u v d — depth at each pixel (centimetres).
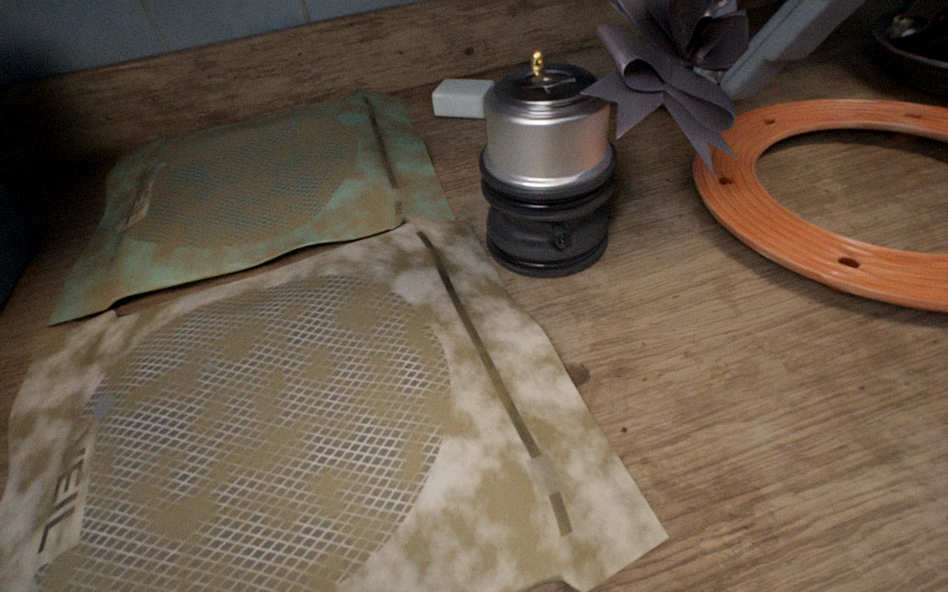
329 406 27.3
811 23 22.7
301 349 29.4
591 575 20.6
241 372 28.5
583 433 25.9
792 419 25.7
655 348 29.8
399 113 55.3
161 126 55.5
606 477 24.1
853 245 31.4
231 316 31.4
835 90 49.4
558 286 34.4
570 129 28.1
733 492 23.5
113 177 50.6
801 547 21.6
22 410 30.2
